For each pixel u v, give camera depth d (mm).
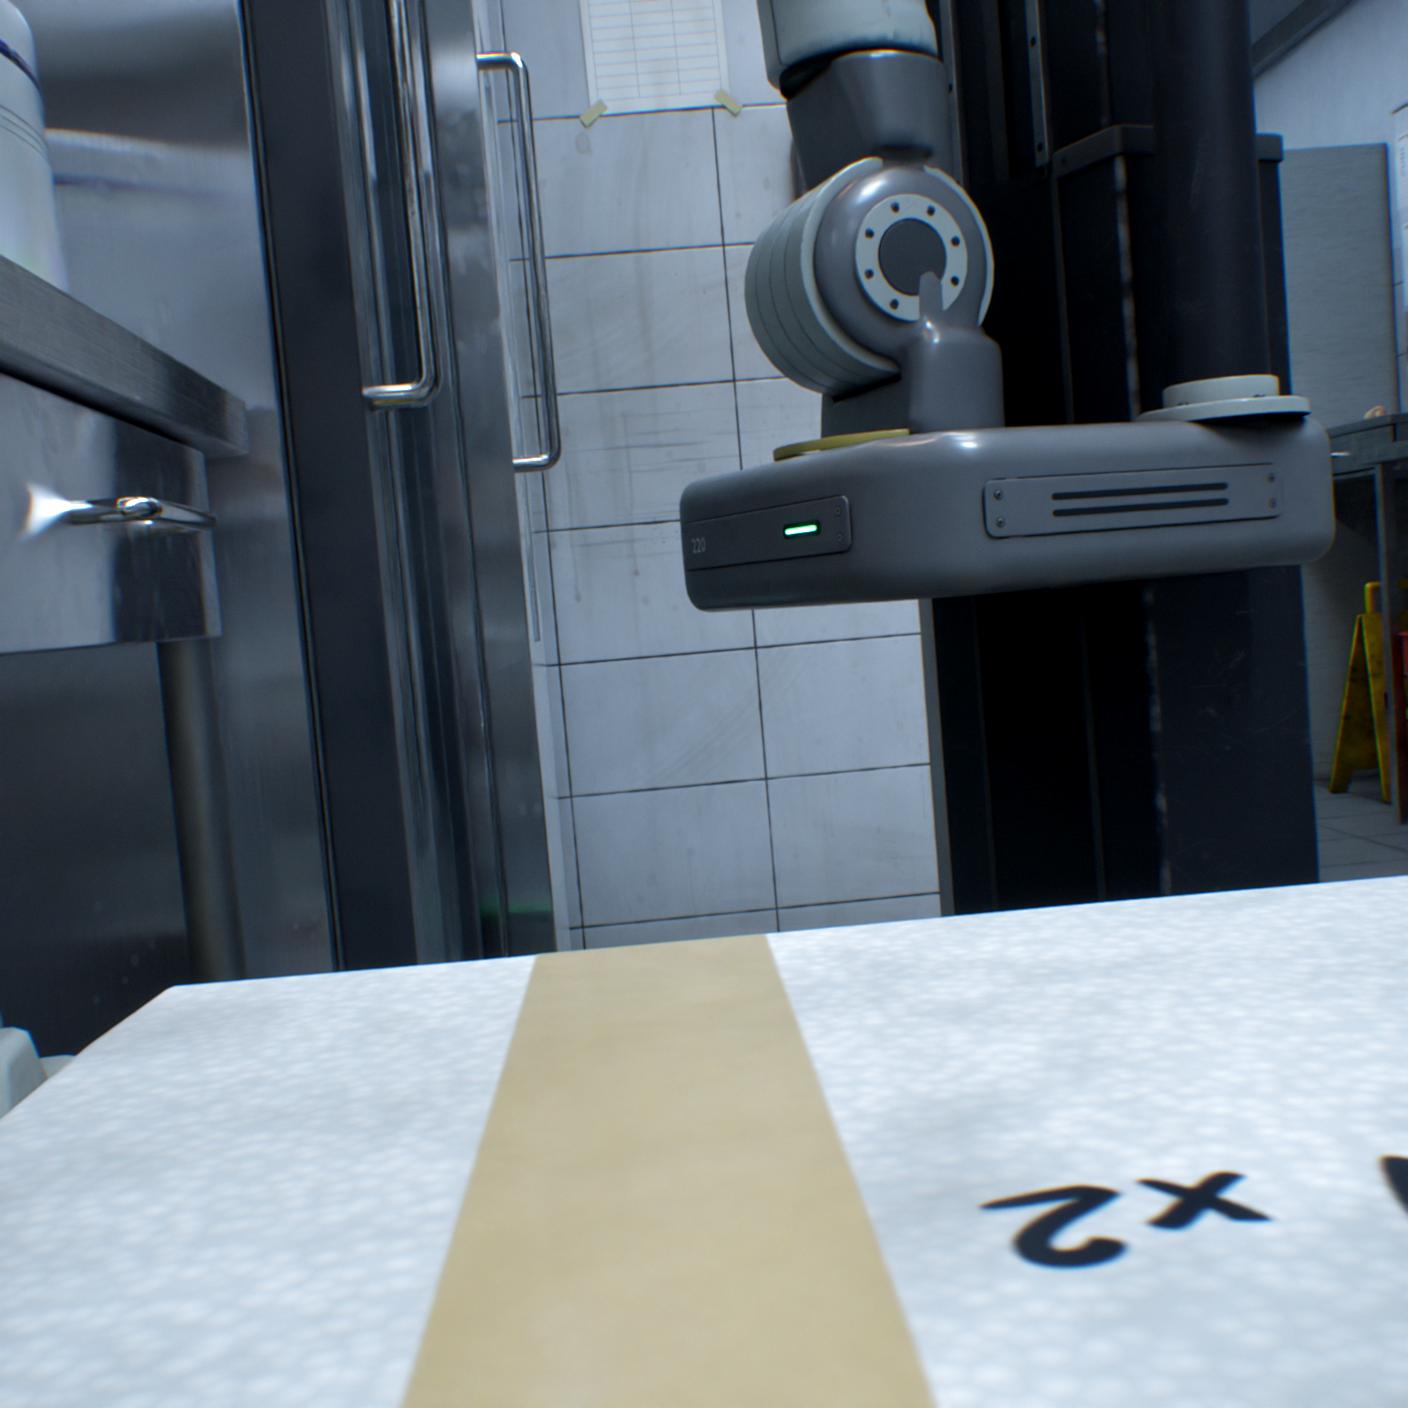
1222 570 865
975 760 1093
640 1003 301
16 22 966
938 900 2556
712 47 2448
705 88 2451
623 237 2457
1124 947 315
